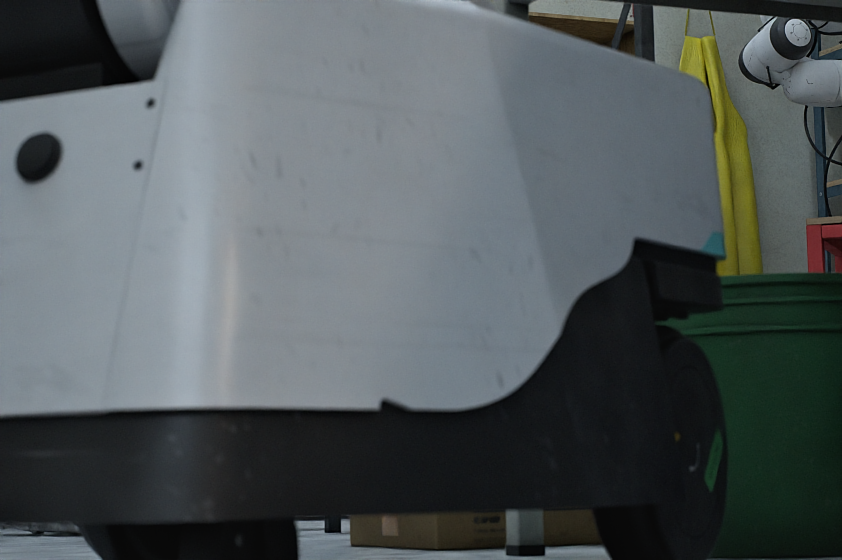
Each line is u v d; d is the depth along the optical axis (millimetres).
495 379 1081
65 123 1053
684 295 1326
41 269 1017
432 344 1058
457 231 1099
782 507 1732
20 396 988
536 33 1222
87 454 959
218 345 966
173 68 1033
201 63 1031
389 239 1062
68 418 974
